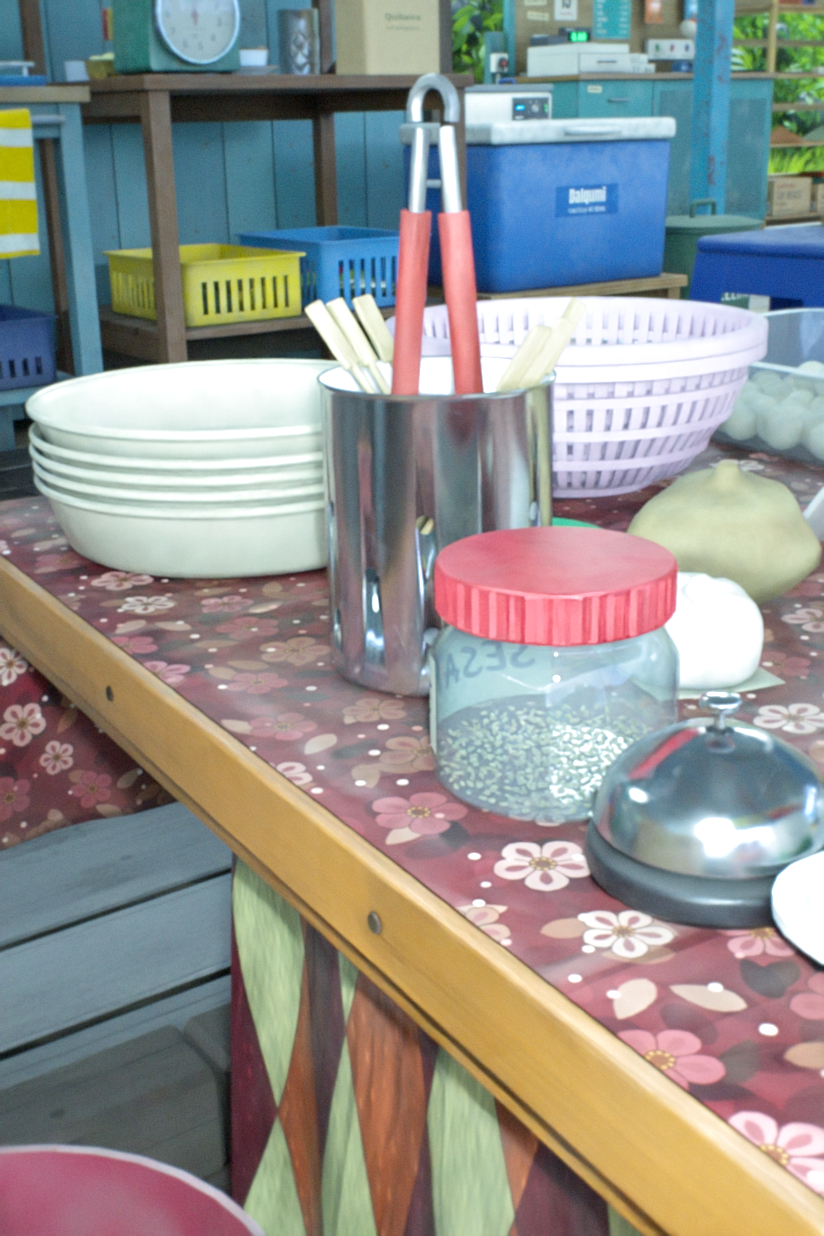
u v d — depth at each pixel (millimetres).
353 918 527
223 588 811
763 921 457
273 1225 867
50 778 1116
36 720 1092
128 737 712
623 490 992
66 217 2742
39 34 3151
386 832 529
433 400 603
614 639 509
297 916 779
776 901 434
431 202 3559
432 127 3495
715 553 717
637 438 925
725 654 640
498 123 3327
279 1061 830
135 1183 467
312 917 590
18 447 3374
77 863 1466
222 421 1000
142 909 1378
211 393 999
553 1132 458
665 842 460
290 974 801
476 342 631
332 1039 730
